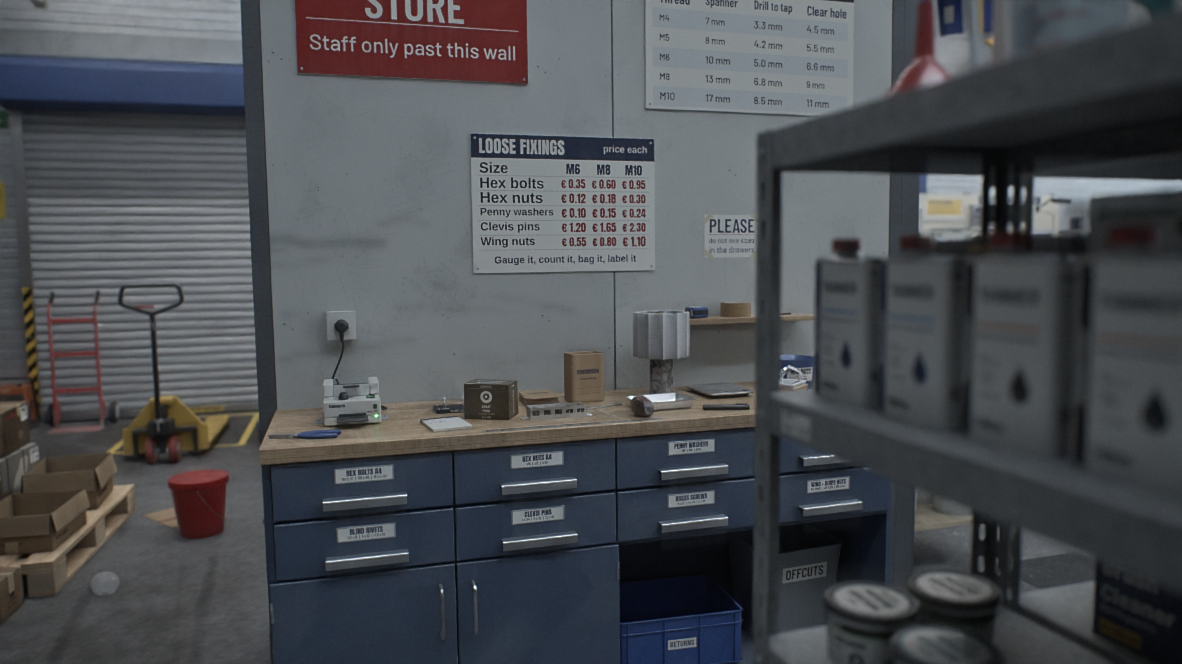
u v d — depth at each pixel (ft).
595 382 8.289
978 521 3.991
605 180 8.857
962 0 30.547
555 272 8.801
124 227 22.976
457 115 8.373
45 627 9.883
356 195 8.153
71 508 11.770
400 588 6.780
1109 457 2.103
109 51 22.220
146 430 18.146
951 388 2.713
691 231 9.214
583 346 8.957
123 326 23.168
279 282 8.011
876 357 3.128
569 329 8.896
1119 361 2.066
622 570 9.206
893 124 2.640
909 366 2.841
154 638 9.578
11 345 22.584
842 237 9.777
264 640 9.511
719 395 8.388
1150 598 3.377
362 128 8.118
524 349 8.771
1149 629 3.385
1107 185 33.263
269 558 6.519
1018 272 2.381
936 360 2.721
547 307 8.806
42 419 22.656
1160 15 1.766
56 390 21.917
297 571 6.532
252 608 10.401
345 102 8.053
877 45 9.708
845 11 9.525
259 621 10.020
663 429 7.303
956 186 31.121
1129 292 2.033
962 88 2.342
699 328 9.337
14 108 21.656
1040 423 2.337
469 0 8.293
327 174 8.059
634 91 8.892
